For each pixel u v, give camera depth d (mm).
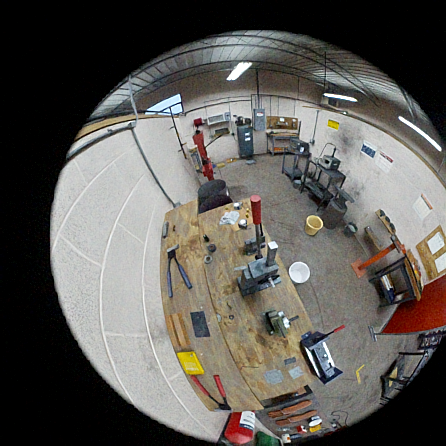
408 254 737
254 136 3382
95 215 125
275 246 393
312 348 426
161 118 521
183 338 294
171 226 615
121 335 101
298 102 2330
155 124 450
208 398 147
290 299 737
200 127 2429
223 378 231
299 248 1897
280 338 598
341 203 1636
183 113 1718
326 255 1806
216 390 186
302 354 517
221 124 2618
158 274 453
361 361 717
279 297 749
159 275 458
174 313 370
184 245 543
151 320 271
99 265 128
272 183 2841
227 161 3757
